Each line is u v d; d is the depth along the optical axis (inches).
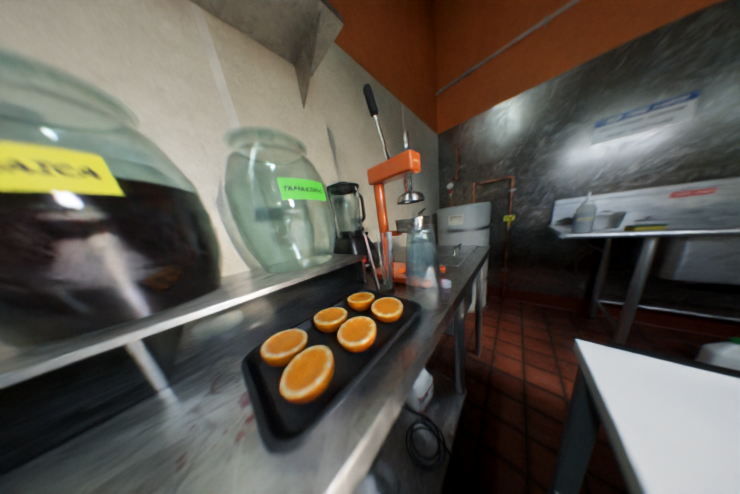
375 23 39.00
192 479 6.13
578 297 57.43
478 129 61.97
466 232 57.99
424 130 61.74
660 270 34.04
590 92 44.82
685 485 7.09
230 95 21.03
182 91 18.16
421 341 11.18
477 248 36.26
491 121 59.04
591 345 14.29
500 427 30.70
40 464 7.17
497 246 68.53
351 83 34.99
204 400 9.14
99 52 14.57
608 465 25.02
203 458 6.68
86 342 8.74
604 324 51.61
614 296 52.19
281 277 16.73
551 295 61.82
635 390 10.75
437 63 64.60
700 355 35.17
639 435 8.78
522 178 57.92
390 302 14.35
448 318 14.69
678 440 8.41
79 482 6.44
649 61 38.63
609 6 39.79
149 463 6.77
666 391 10.49
